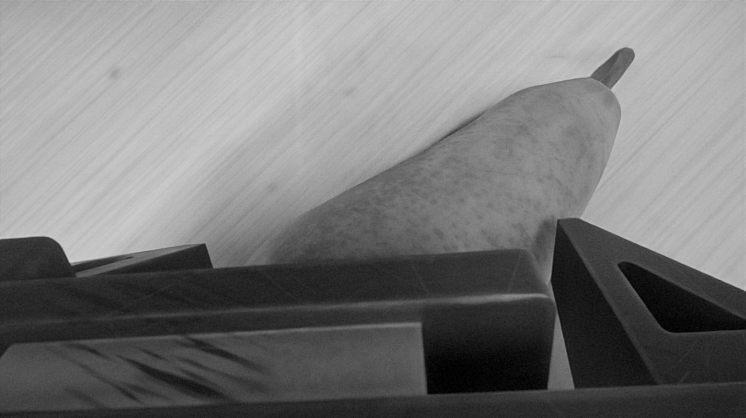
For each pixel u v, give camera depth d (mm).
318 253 99
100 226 184
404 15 185
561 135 121
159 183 184
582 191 121
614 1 175
